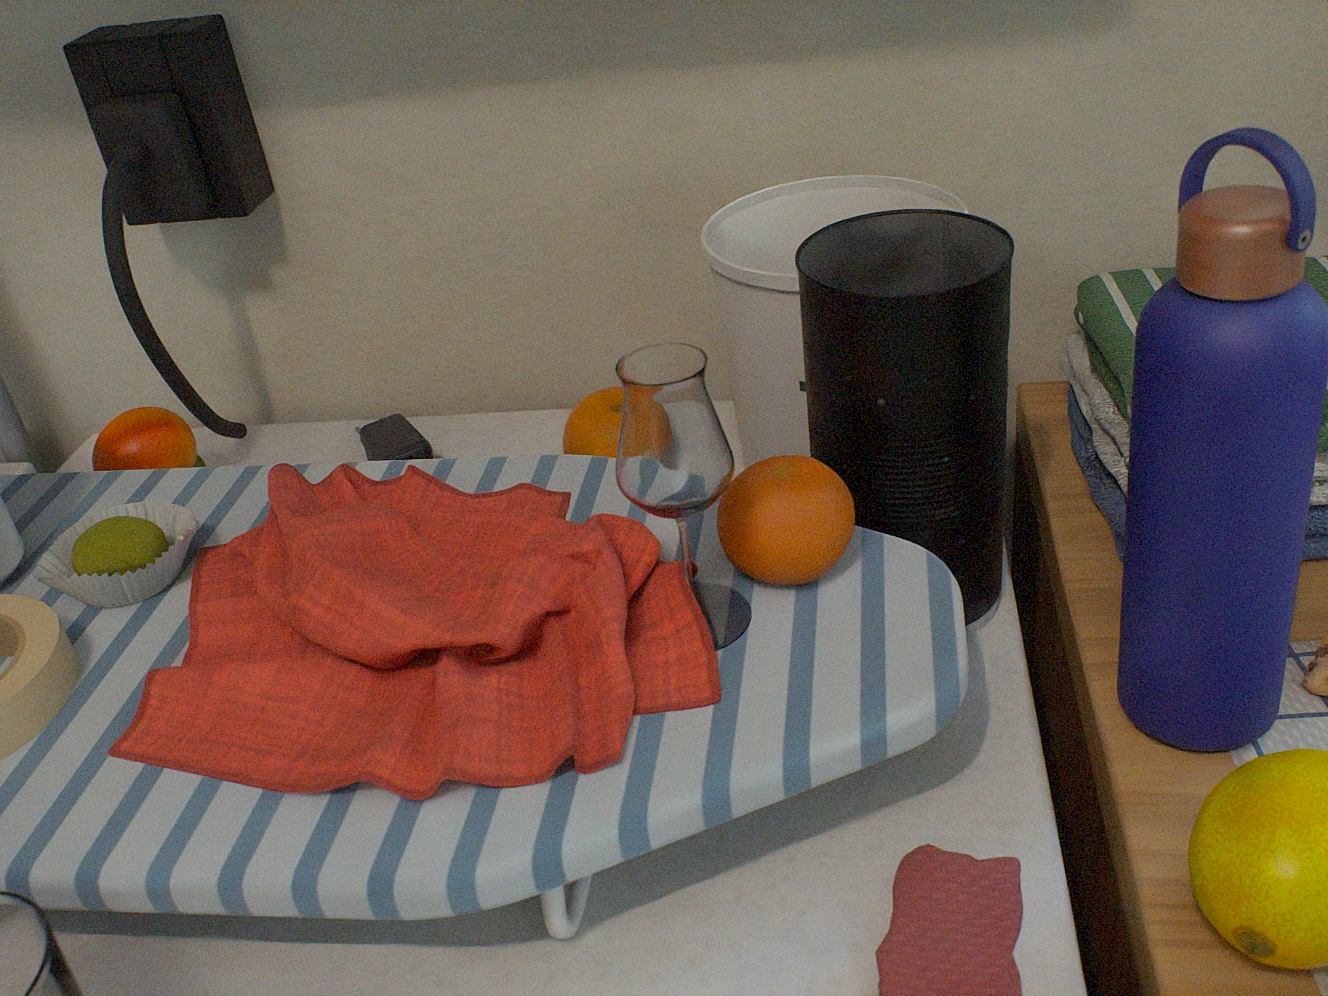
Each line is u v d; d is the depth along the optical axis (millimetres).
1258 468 499
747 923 530
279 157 873
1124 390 685
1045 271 855
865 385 583
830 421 610
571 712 505
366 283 919
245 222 903
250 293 935
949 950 497
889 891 535
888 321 560
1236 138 464
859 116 812
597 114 831
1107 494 732
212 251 919
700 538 624
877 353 571
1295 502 515
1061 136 805
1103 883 620
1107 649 657
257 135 862
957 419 589
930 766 591
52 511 727
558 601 553
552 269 896
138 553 626
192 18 818
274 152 871
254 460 921
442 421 936
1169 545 534
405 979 527
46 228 924
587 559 560
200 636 595
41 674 559
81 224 919
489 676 530
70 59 799
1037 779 577
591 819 477
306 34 824
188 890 478
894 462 601
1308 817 464
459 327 930
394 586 564
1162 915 520
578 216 872
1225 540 519
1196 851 487
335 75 836
